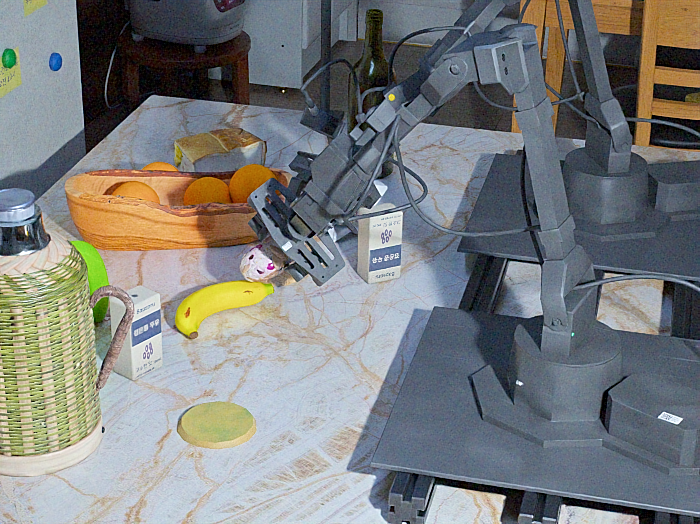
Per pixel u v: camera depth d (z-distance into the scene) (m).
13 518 1.555
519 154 2.415
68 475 1.628
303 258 1.873
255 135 2.578
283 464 1.656
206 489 1.609
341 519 1.565
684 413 1.584
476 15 1.990
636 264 2.036
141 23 4.633
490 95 5.077
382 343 1.913
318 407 1.768
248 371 1.841
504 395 1.696
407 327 1.954
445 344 1.820
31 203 1.552
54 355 1.576
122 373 1.820
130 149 2.507
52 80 2.662
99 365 1.847
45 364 1.574
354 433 1.717
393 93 2.013
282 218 1.991
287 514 1.571
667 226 2.153
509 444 1.619
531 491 1.549
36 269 1.546
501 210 2.193
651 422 1.580
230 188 2.176
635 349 1.819
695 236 2.124
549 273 1.611
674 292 1.999
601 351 1.647
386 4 5.530
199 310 1.927
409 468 1.574
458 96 5.061
